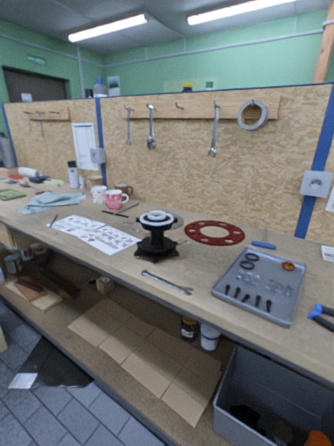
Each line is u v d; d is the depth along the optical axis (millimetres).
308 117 812
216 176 1073
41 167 1882
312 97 789
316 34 2663
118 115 1276
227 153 1011
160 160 1217
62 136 1606
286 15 2713
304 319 535
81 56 4041
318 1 2403
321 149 817
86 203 1289
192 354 1209
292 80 2913
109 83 4493
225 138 995
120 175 1413
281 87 828
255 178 978
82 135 1487
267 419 951
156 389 1043
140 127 1221
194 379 1089
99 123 1369
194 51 3423
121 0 2498
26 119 1784
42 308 1455
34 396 1155
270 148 910
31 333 1497
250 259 762
